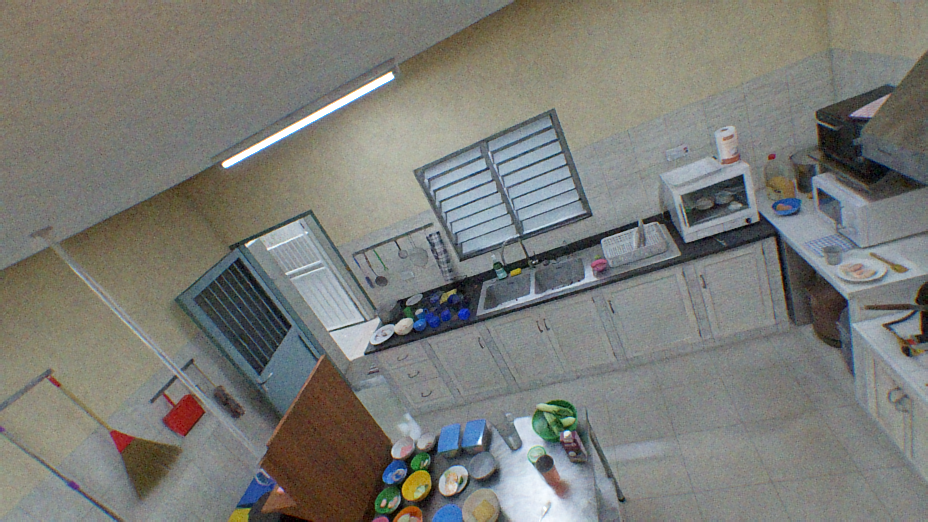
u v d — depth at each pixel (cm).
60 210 116.9
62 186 80.3
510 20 291.9
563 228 361.9
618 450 295.2
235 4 35.9
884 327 207.8
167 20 32.0
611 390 340.0
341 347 608.4
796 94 290.0
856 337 228.7
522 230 373.2
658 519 248.9
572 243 365.5
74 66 31.5
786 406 270.3
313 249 588.6
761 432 263.9
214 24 37.9
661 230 317.4
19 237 130.9
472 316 351.8
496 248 378.9
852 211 230.5
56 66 30.0
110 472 282.6
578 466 207.3
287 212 391.9
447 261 382.7
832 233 254.3
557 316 336.8
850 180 243.4
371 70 213.2
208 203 399.0
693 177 291.7
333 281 613.4
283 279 497.7
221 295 399.1
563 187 350.5
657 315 323.8
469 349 366.1
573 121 318.5
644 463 279.8
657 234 331.3
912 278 207.6
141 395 313.1
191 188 393.5
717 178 279.6
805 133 300.9
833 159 242.3
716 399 294.8
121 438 284.5
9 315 261.3
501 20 292.7
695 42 283.4
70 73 32.3
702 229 298.5
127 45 32.7
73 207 126.6
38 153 49.5
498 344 358.4
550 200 362.4
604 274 320.2
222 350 358.5
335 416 237.0
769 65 284.0
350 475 233.6
